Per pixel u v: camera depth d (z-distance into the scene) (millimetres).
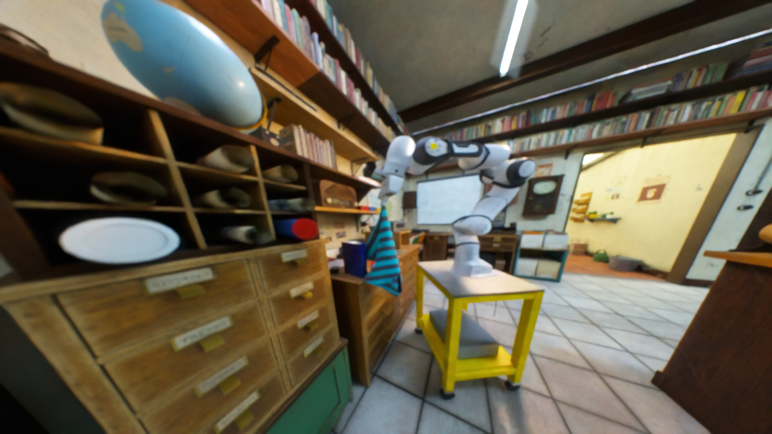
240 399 344
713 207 1637
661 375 753
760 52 1258
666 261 2027
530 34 1289
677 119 1484
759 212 1594
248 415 344
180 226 303
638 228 2381
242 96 345
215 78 303
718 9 1079
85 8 439
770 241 537
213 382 302
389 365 917
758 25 1266
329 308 567
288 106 762
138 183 210
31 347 415
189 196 523
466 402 723
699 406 635
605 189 2998
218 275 296
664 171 2130
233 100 339
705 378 626
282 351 422
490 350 767
